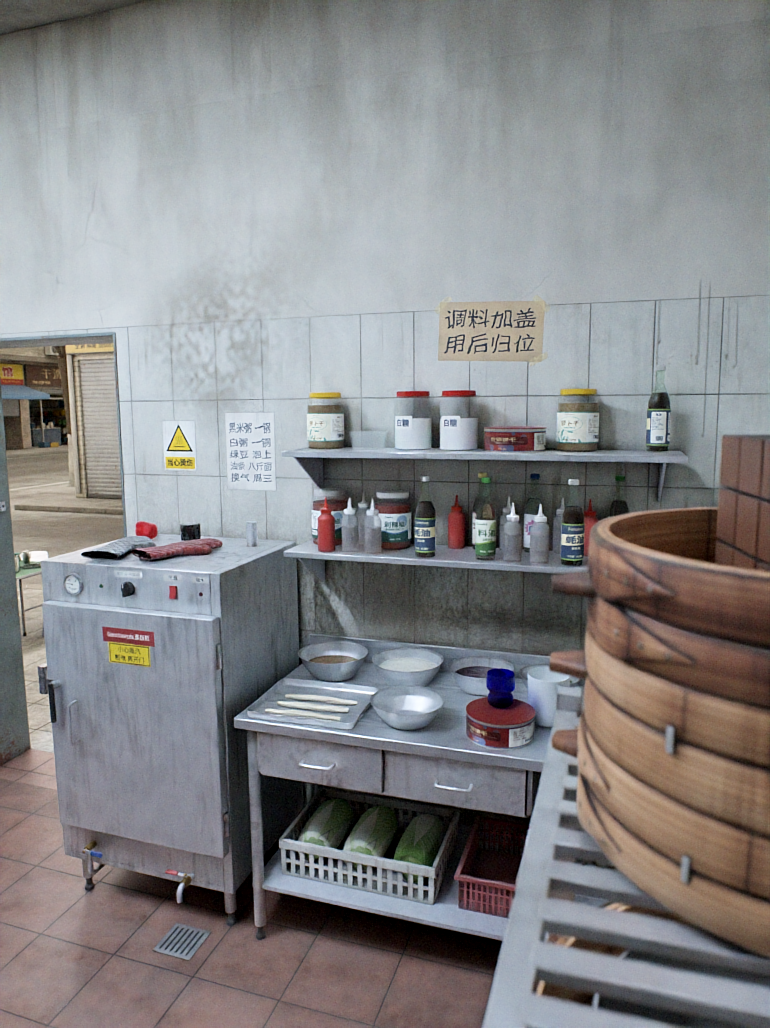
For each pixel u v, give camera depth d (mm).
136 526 2854
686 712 495
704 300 2281
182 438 2941
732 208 2221
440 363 2572
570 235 2379
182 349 2888
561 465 2490
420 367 2597
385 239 2573
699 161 2231
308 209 2646
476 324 2514
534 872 582
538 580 2569
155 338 2920
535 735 2169
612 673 562
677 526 737
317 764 2252
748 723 464
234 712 2399
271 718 2284
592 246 2363
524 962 486
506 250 2449
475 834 2521
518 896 553
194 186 2775
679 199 2264
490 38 2371
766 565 593
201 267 2813
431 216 2511
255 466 2854
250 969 2312
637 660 526
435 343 2568
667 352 2336
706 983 464
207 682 2294
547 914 532
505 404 2521
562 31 2301
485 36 2375
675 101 2229
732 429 2307
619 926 518
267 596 2596
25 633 5769
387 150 2527
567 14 2289
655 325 2336
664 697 510
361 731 2208
